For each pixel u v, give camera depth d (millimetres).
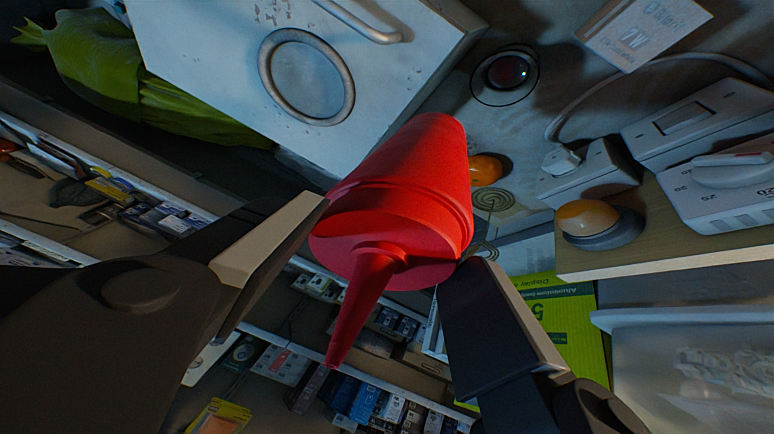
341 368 911
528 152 374
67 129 954
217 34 260
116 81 1077
